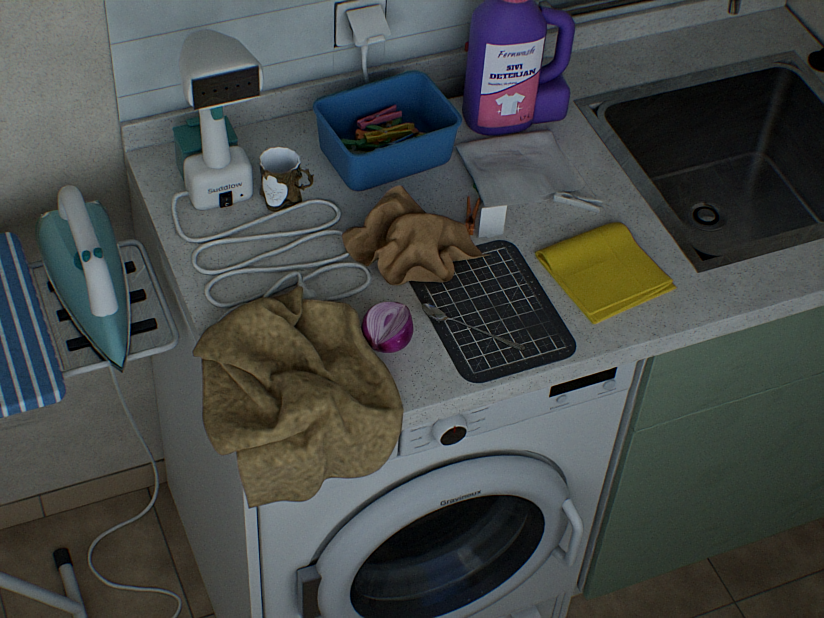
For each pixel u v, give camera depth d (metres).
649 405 2.211
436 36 2.300
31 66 2.050
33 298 2.031
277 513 2.060
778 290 2.086
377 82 2.219
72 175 2.228
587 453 2.280
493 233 2.121
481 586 2.412
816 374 2.353
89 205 2.088
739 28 2.502
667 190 2.506
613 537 2.495
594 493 2.387
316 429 1.849
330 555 2.155
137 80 2.133
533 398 2.093
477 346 1.983
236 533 2.129
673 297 2.066
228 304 2.005
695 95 2.407
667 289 2.069
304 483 1.894
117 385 2.510
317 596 2.218
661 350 2.037
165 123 2.201
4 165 2.162
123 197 2.303
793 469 2.580
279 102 2.260
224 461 2.052
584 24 2.402
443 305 2.030
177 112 2.202
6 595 2.702
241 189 2.121
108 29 2.046
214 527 2.358
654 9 2.441
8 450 2.646
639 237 2.144
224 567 2.372
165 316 2.060
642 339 2.010
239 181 2.107
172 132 2.220
